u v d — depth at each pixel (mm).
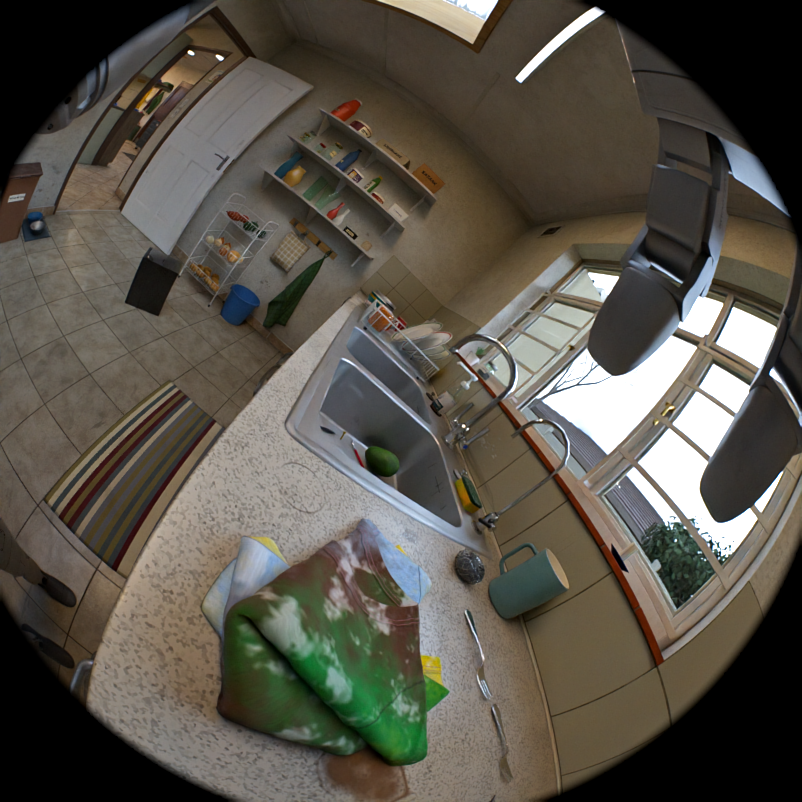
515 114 912
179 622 86
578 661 204
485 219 1889
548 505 500
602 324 63
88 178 899
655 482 373
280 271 2036
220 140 1277
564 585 318
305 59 1016
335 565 191
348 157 1546
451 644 221
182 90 1964
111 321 930
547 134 894
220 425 1258
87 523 412
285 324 2205
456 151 1611
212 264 1944
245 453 238
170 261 1186
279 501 230
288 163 1523
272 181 1673
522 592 318
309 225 1883
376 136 1546
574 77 358
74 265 734
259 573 141
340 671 101
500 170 1619
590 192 1048
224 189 1642
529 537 482
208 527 156
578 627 259
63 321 612
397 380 1110
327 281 2101
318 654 100
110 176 1298
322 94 1288
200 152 1285
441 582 307
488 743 90
